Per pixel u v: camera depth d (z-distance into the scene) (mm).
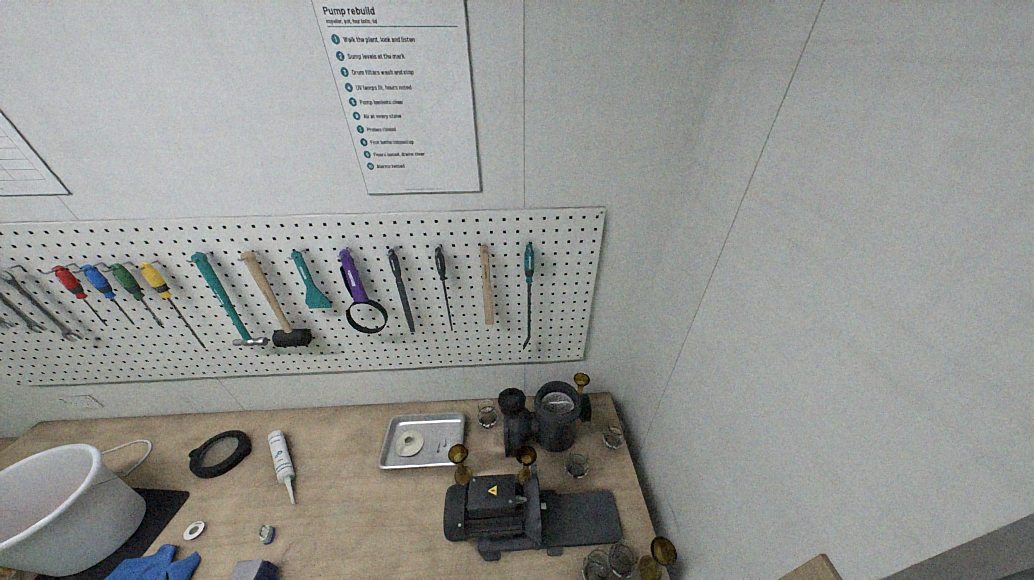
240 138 801
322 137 810
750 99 676
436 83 751
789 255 598
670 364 1060
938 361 395
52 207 872
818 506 560
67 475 1032
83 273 967
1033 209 320
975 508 368
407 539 1047
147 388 1309
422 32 696
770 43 621
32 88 720
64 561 923
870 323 468
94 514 944
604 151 869
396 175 868
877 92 448
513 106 794
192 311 1070
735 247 738
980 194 355
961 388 376
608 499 1117
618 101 801
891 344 443
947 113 378
